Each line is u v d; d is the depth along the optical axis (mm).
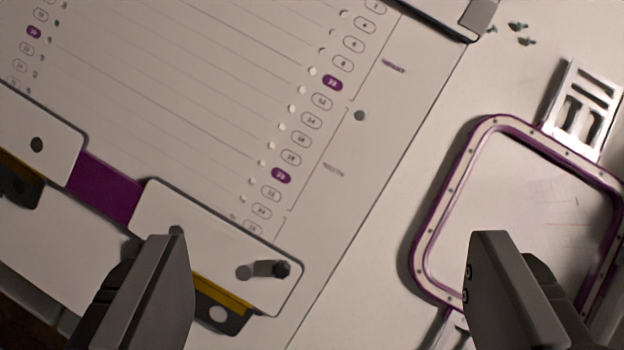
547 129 552
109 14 419
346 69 402
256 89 413
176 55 417
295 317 442
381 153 409
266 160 422
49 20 426
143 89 425
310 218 425
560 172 561
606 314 539
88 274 462
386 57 396
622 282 542
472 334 105
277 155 420
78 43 426
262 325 447
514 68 570
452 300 534
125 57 423
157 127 429
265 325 447
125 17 417
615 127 566
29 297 542
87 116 436
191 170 432
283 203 426
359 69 400
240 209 432
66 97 436
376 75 400
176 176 434
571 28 575
